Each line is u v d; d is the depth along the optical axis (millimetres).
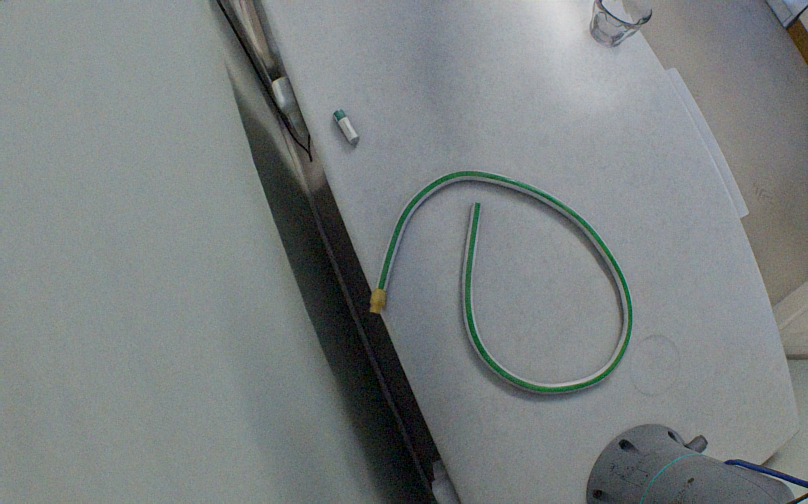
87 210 198
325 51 642
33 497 98
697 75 1560
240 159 633
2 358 110
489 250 598
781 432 554
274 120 1307
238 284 417
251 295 445
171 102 393
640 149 619
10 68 148
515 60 639
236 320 372
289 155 1371
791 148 1519
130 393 182
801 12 1455
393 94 630
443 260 597
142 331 216
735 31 1601
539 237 600
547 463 558
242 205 548
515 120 624
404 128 623
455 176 598
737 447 553
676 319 583
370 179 613
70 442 128
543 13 652
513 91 631
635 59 641
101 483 134
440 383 575
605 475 531
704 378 570
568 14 652
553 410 568
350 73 636
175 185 341
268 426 339
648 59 642
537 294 590
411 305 589
